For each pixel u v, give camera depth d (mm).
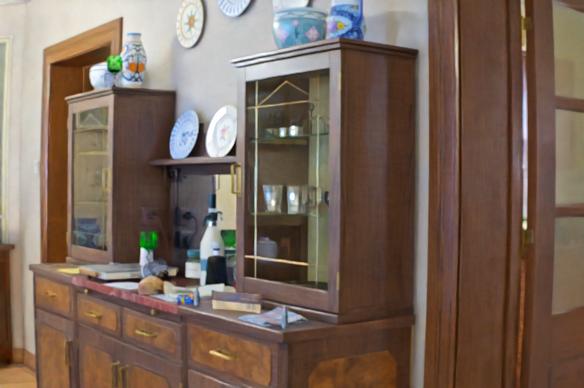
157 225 3705
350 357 2402
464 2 2416
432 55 2479
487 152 2486
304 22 2676
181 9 3718
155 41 3962
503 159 2534
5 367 5509
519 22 2579
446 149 2446
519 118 2581
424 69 2535
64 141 5211
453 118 2426
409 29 2584
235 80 3390
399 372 2527
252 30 3290
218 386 2552
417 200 2569
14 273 5654
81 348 3448
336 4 2539
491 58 2493
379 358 2472
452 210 2433
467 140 2429
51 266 3849
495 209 2516
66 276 3518
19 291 5654
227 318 2476
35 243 5378
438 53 2462
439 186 2473
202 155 3539
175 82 3797
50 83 5143
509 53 2540
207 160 3289
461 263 2427
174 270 3468
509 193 2555
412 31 2573
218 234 3236
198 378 2650
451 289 2439
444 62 2445
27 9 5573
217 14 3503
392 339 2504
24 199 5557
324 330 2335
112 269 3356
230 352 2484
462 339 2442
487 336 2514
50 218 5168
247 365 2414
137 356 3007
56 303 3669
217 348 2543
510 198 2551
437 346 2476
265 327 2325
